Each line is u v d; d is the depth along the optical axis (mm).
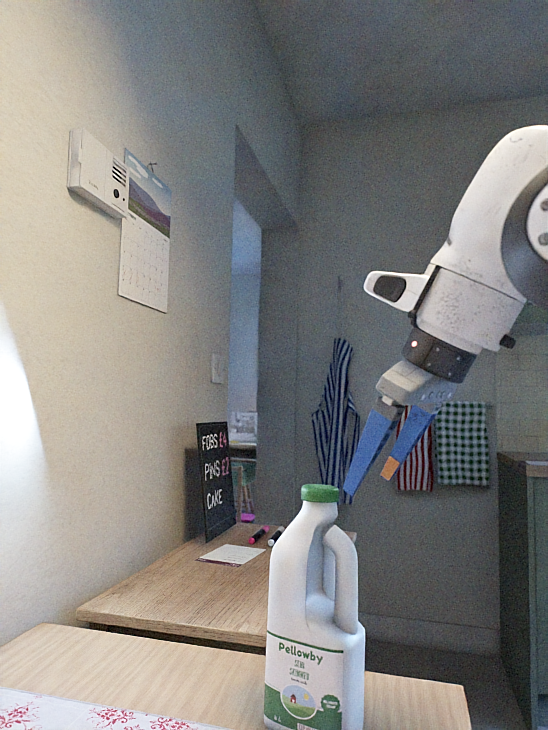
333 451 2424
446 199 2537
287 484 2601
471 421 2344
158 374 1187
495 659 2285
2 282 730
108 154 938
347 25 2042
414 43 2134
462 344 443
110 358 996
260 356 2693
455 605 2375
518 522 1933
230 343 5530
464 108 2551
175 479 1274
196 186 1399
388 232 2596
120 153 1029
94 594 945
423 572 2422
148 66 1140
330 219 2679
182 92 1311
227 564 1079
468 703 1936
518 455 2180
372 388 2552
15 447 755
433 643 2371
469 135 2534
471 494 2397
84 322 915
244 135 1808
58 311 847
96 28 950
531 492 1785
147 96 1136
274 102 2212
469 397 2434
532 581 1762
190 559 1111
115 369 1013
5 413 736
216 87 1544
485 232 415
